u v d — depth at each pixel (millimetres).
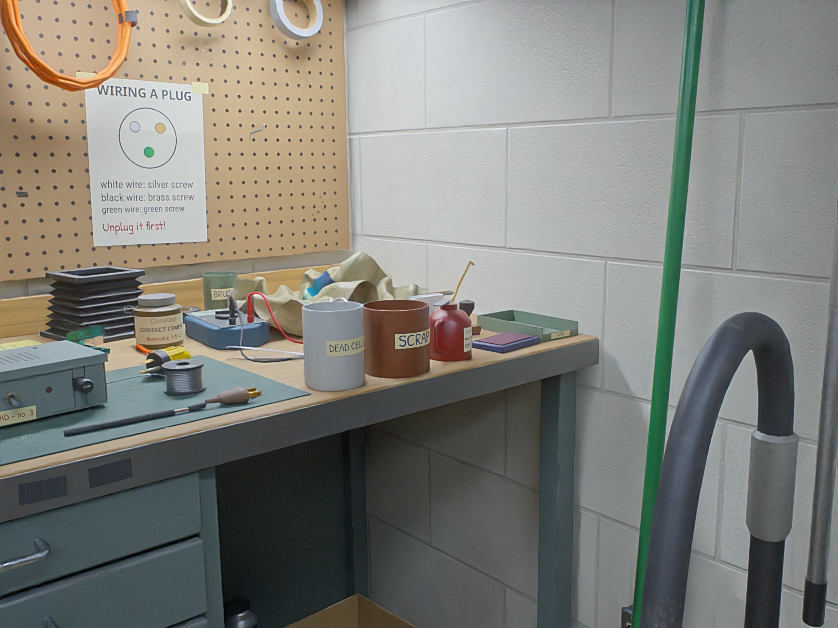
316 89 1568
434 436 1575
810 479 1019
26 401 825
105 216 1340
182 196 1421
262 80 1492
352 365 948
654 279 1155
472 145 1397
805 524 1031
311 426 903
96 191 1325
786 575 1060
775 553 779
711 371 653
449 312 1083
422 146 1495
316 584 1714
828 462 941
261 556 1615
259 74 1486
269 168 1525
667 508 636
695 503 636
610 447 1253
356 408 941
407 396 989
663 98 1108
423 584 1663
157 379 1001
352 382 951
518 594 1451
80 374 863
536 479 1381
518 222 1338
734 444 1092
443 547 1598
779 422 755
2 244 1246
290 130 1543
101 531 771
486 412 1455
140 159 1365
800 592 1048
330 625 1547
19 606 731
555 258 1288
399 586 1729
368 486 1770
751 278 1045
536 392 1356
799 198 985
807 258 987
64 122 1280
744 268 1050
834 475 947
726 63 1034
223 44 1434
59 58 1263
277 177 1538
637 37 1126
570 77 1222
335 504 1719
